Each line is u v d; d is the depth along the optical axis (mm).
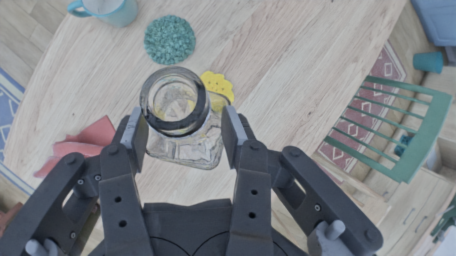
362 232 56
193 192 471
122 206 54
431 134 483
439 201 927
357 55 480
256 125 463
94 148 359
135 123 100
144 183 440
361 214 63
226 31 399
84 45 345
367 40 477
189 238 55
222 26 395
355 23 457
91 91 369
